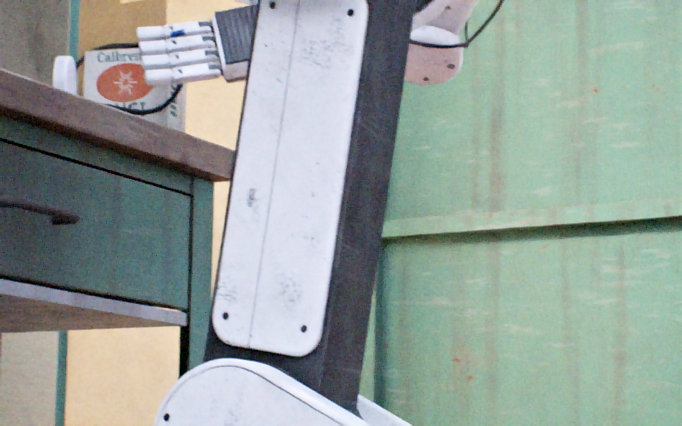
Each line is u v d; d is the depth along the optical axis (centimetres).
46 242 179.1
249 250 135.4
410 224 326.6
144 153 192.9
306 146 135.0
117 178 190.9
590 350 307.9
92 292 186.2
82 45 411.5
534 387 312.6
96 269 186.6
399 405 326.4
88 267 185.3
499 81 323.9
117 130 187.2
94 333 399.1
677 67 306.0
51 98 177.2
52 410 245.1
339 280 134.4
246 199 136.1
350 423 126.6
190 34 199.1
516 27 323.5
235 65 195.8
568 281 311.7
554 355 311.3
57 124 178.5
